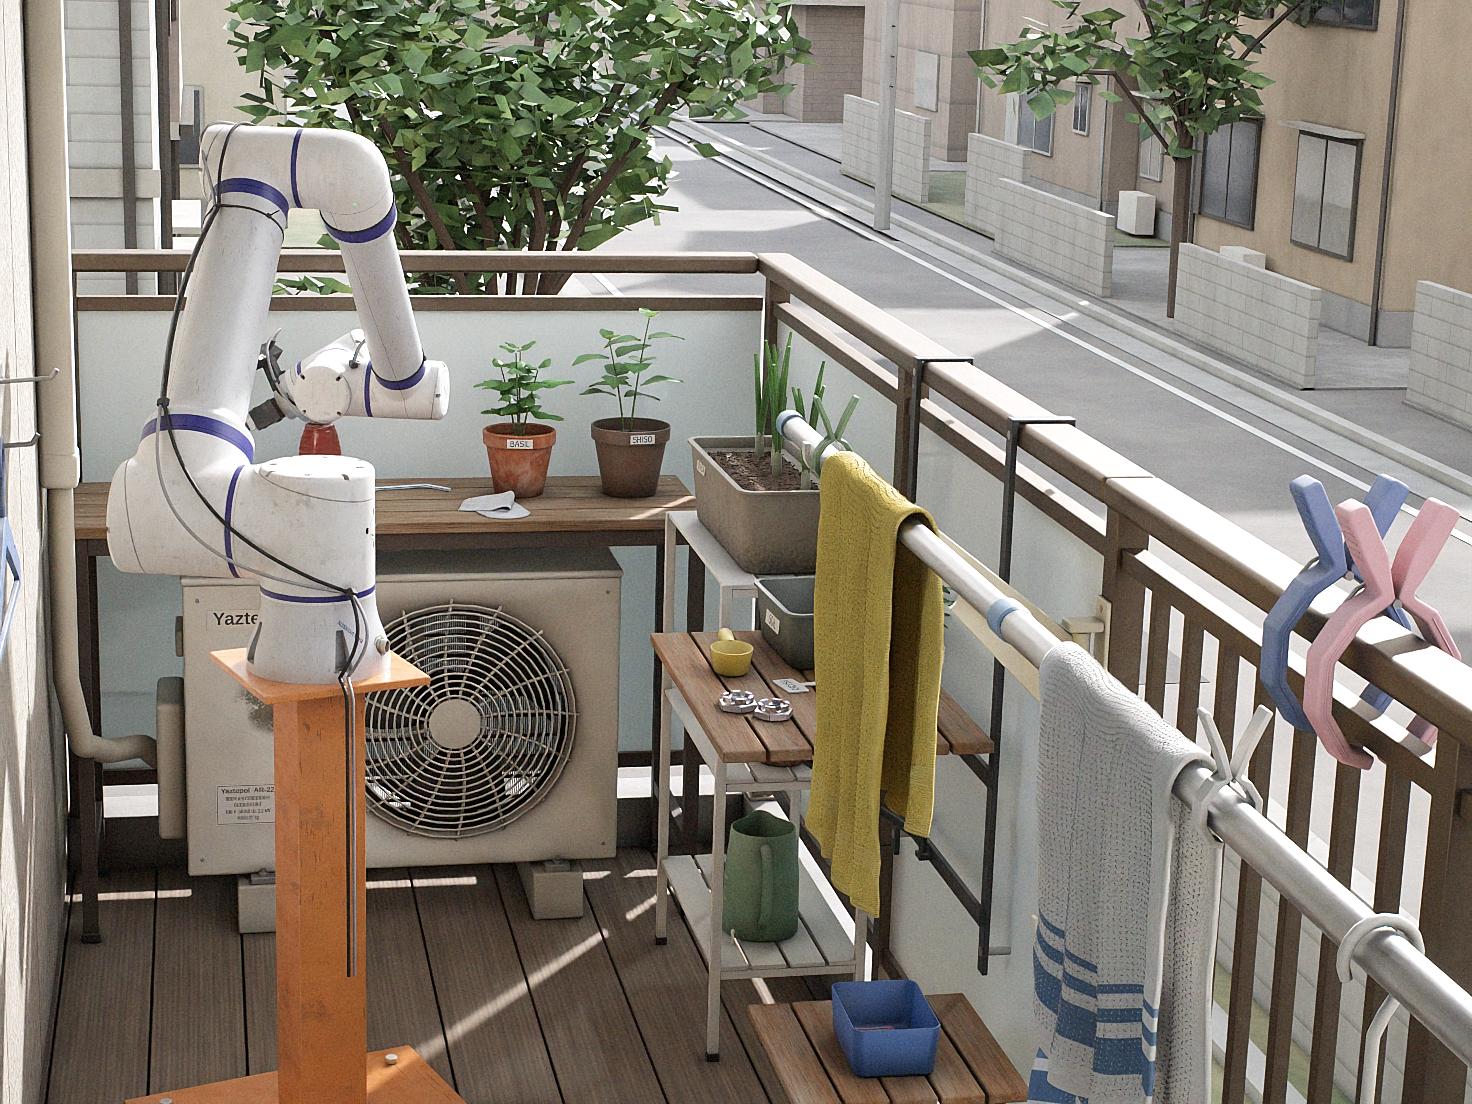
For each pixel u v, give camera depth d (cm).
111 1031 417.6
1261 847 169.7
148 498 355.3
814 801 289.6
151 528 355.1
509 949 455.2
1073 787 205.7
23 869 370.6
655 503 465.4
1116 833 191.8
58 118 407.8
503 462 463.8
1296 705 246.1
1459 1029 142.9
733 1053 416.5
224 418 363.2
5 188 361.1
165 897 474.0
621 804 504.5
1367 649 233.0
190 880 482.5
